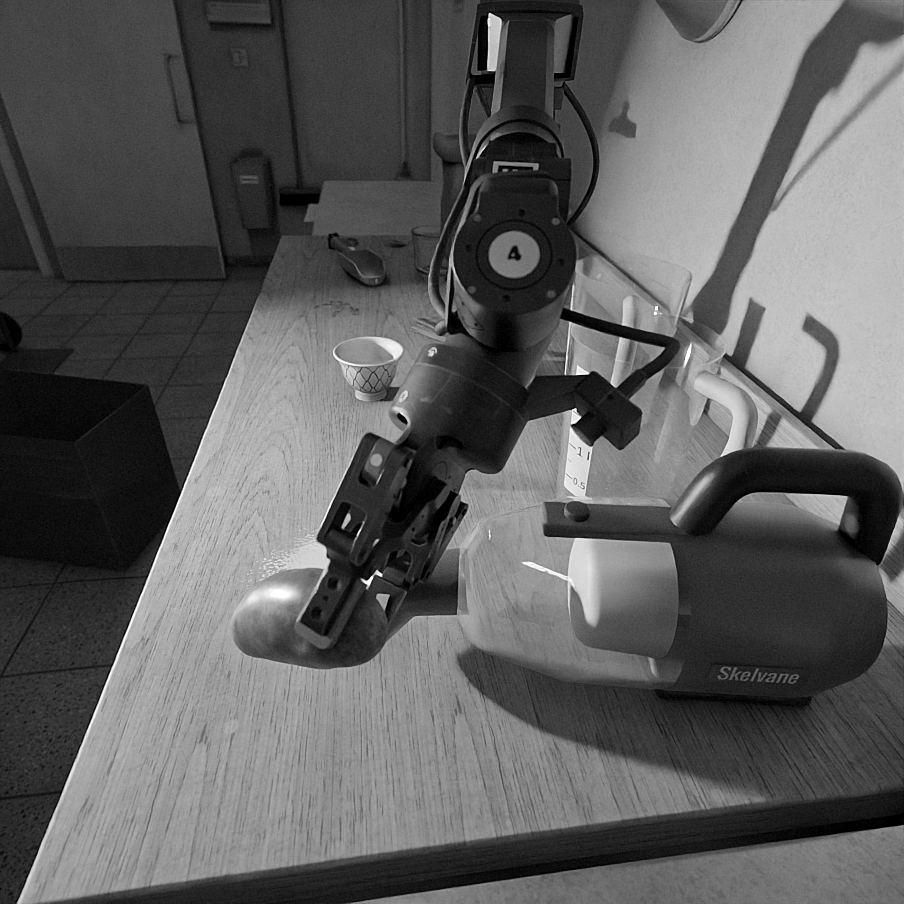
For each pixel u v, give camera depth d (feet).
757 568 1.192
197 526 1.875
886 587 1.688
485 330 0.979
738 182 2.404
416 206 6.290
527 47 1.440
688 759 1.291
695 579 1.183
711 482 1.179
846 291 1.894
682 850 1.489
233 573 1.712
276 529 1.872
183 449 7.349
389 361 2.426
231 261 13.411
